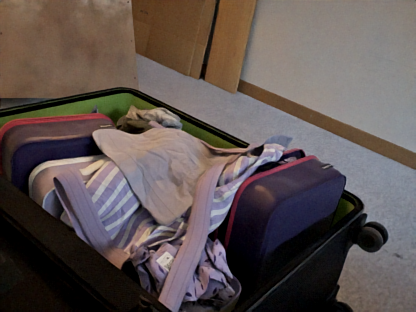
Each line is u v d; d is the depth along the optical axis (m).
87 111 1.104
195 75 2.185
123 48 1.689
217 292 0.631
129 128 0.932
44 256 0.608
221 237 0.772
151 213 0.710
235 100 2.012
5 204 0.668
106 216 0.723
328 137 1.803
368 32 1.660
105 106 1.144
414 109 1.617
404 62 1.601
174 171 0.738
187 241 0.658
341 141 1.788
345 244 0.812
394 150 1.690
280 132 1.769
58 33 1.584
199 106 1.876
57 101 1.023
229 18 2.011
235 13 1.985
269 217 0.663
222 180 0.712
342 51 1.744
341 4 1.702
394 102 1.659
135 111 1.087
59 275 0.609
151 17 2.298
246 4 1.938
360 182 1.500
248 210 0.690
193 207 0.688
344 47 1.735
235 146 0.994
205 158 0.850
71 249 0.600
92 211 0.693
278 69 1.957
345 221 0.772
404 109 1.641
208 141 1.041
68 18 1.587
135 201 0.724
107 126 0.822
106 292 0.549
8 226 0.652
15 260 0.631
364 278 1.065
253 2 1.913
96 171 0.748
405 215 1.355
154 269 0.599
